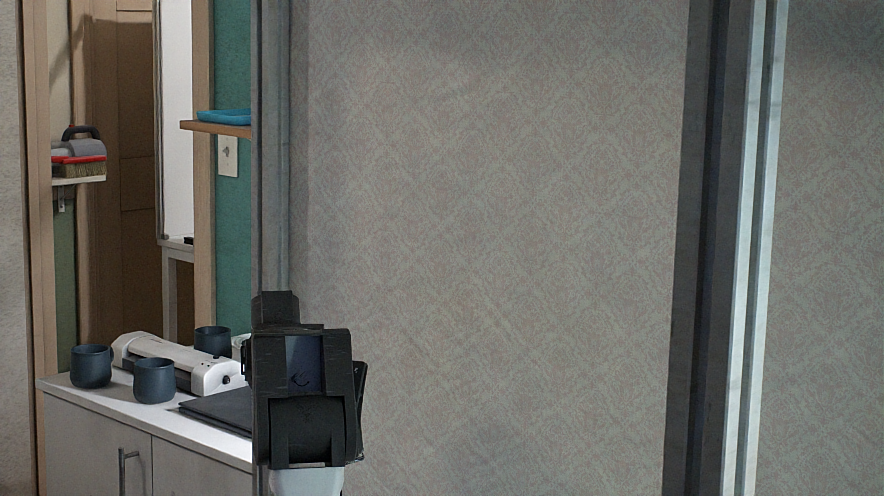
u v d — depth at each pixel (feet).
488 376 5.788
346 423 4.026
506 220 5.615
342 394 4.064
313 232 6.406
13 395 13.034
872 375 4.629
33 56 12.797
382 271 6.133
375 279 6.169
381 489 6.315
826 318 4.716
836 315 4.689
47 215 13.191
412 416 6.121
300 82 6.337
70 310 14.861
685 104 2.433
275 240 6.460
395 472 6.239
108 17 14.796
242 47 10.342
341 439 4.017
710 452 2.490
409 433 6.147
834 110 4.601
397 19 5.880
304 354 4.214
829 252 4.677
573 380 5.487
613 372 5.349
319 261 6.403
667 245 5.110
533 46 5.411
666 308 5.148
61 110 14.425
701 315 2.500
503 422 5.764
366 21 6.005
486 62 5.581
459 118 5.716
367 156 6.105
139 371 8.884
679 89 4.991
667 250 5.113
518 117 5.506
